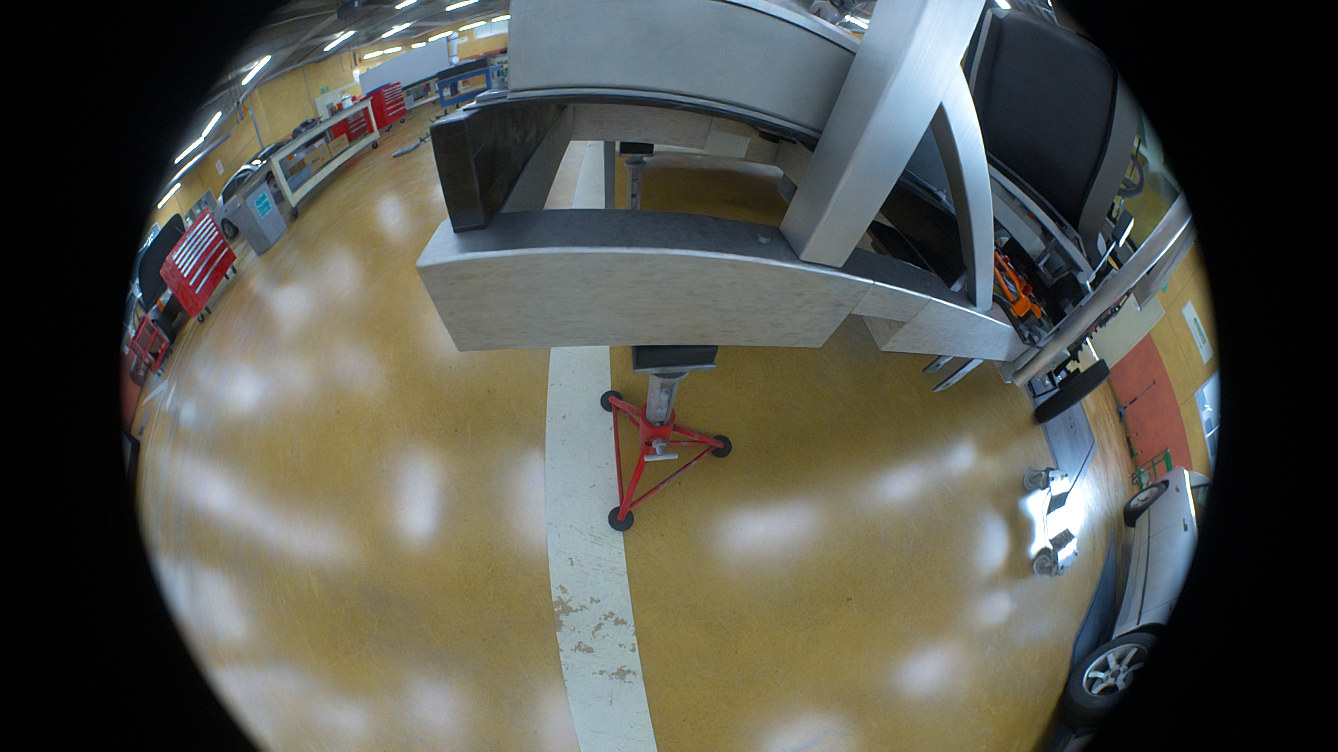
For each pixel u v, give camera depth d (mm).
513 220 162
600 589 436
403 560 391
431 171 1215
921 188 186
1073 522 505
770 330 242
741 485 554
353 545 371
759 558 487
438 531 437
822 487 563
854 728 291
